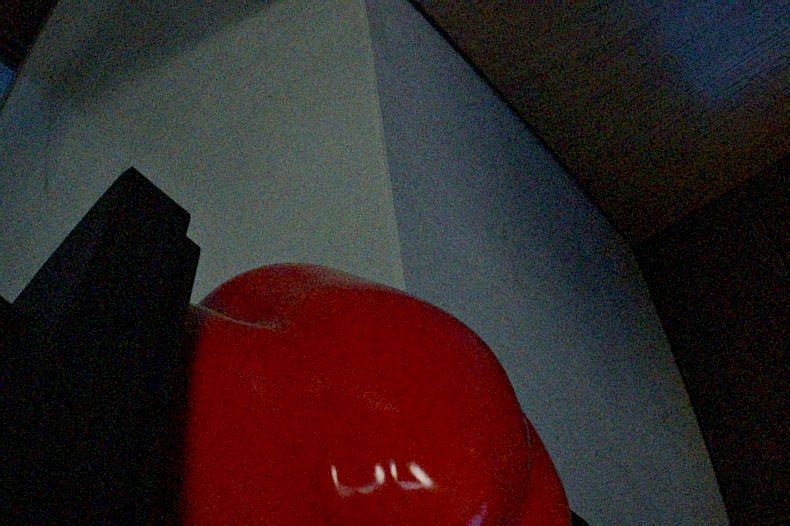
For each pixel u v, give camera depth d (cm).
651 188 29.9
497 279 16.2
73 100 38.4
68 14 62.2
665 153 28.4
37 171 36.0
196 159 21.0
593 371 18.6
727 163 29.1
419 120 17.4
